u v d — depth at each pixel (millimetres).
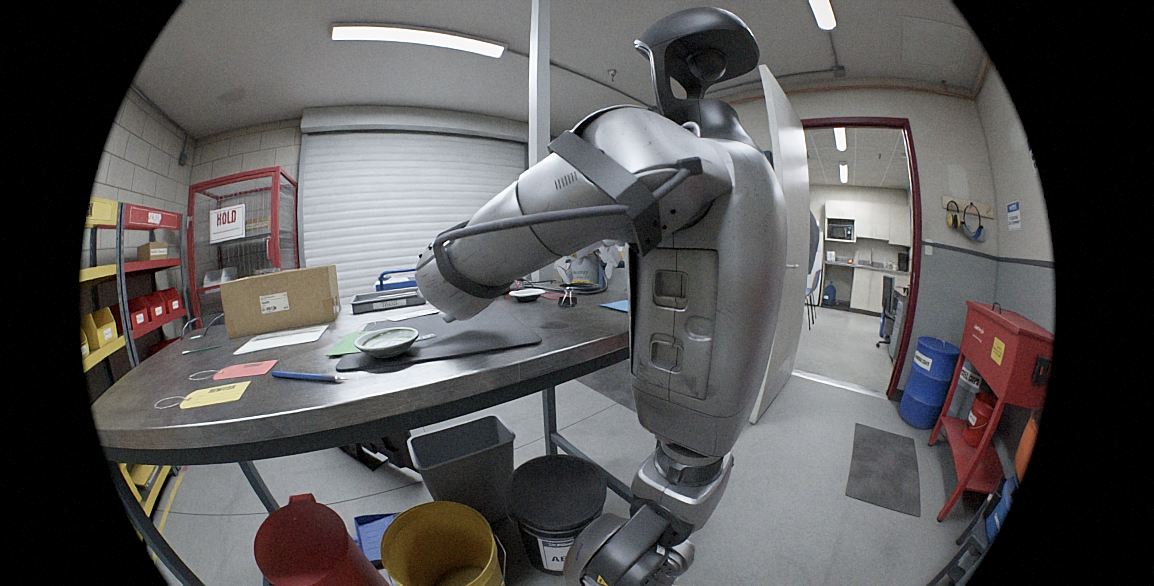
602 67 1845
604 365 491
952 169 588
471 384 319
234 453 153
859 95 1079
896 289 1924
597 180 144
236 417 152
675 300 218
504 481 909
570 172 156
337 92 1539
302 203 1849
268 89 1026
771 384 1485
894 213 2901
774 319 238
